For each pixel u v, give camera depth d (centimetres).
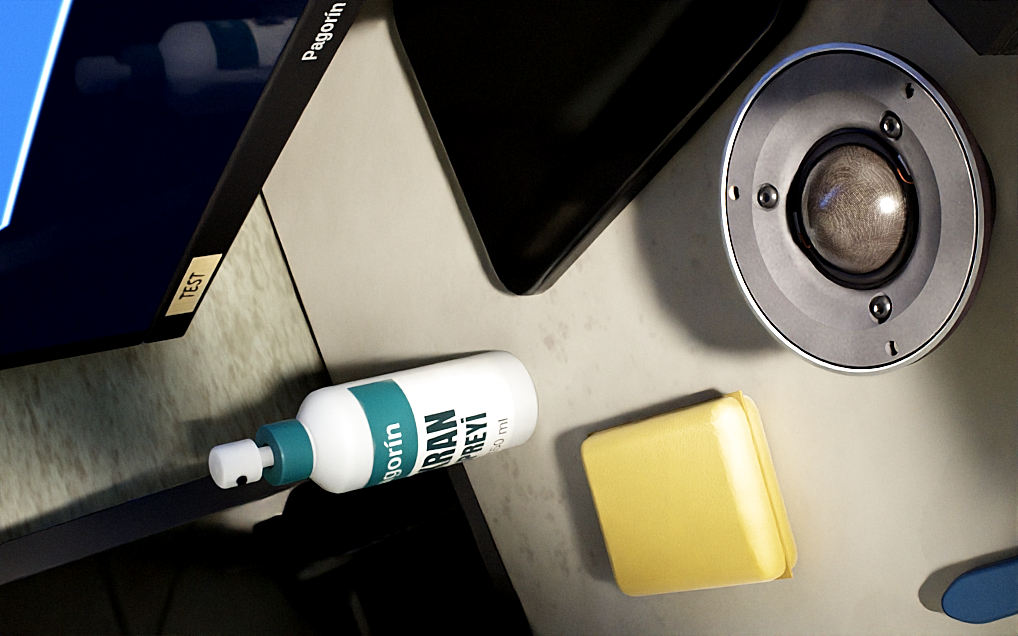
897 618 41.4
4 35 35.9
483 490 60.2
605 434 49.4
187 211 49.9
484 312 57.9
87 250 49.1
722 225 39.1
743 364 45.5
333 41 43.6
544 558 57.2
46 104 39.8
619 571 49.5
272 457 49.5
